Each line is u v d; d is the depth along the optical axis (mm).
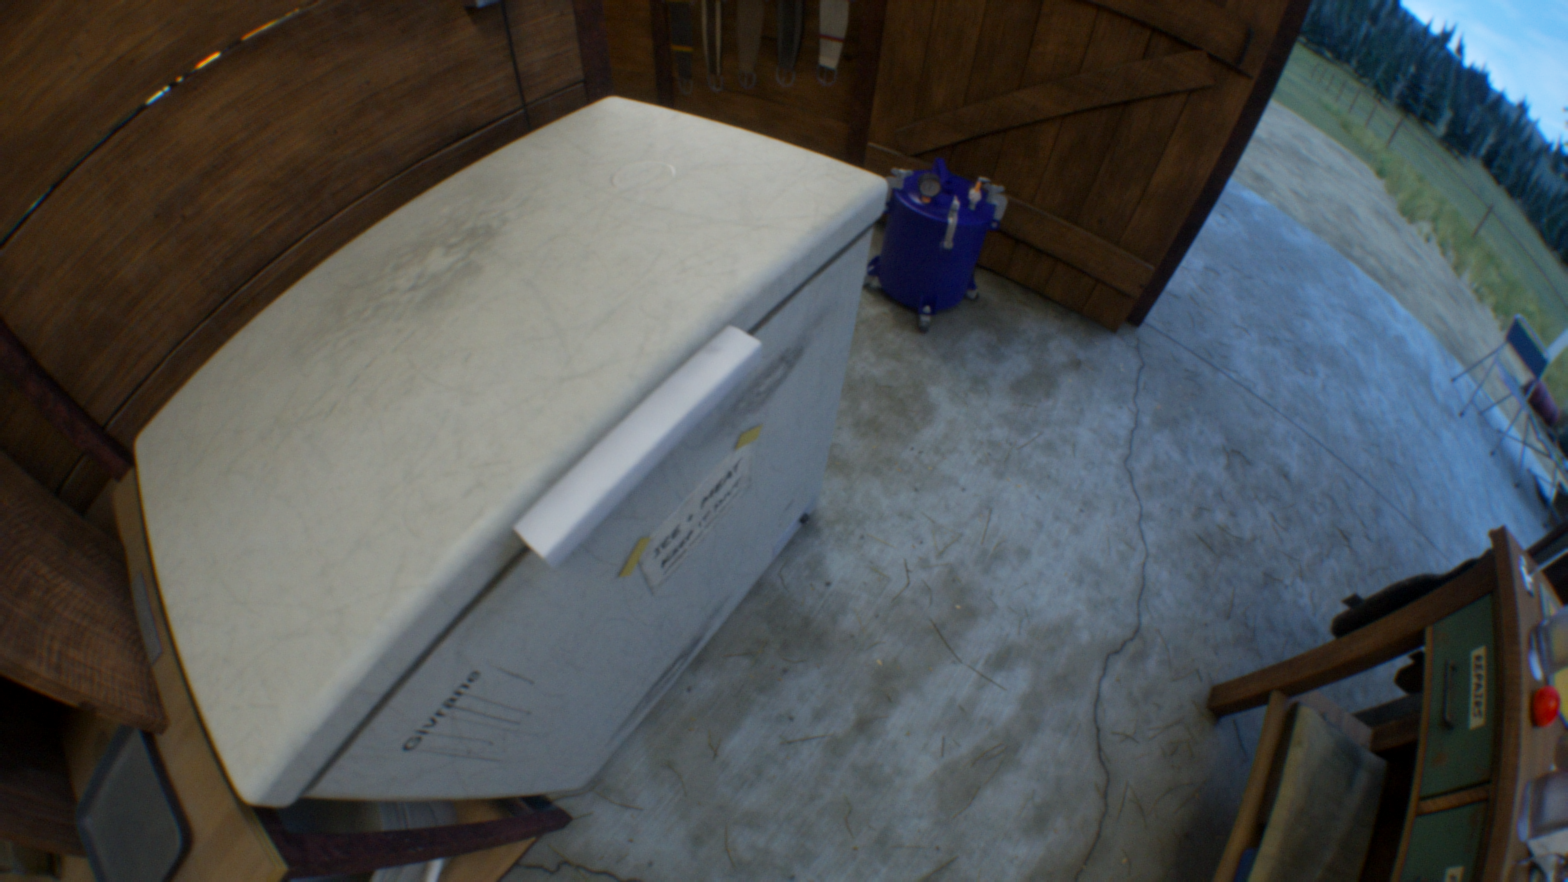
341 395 377
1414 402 1656
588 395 382
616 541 491
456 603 322
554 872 791
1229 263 2085
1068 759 938
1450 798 216
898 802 906
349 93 466
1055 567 1198
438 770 397
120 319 323
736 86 2047
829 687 1043
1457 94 23728
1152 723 965
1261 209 2592
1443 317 2365
